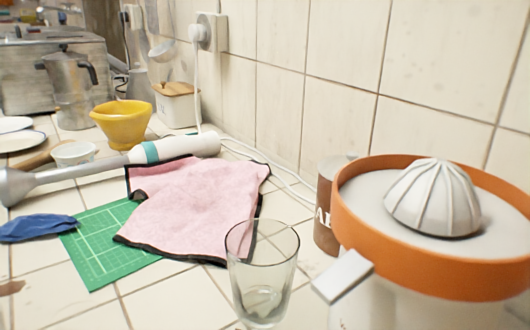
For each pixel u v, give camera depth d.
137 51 1.397
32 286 0.407
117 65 1.507
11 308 0.380
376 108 0.486
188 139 0.692
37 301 0.387
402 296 0.251
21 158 0.719
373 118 0.493
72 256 0.450
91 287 0.403
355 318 0.290
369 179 0.337
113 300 0.393
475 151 0.385
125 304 0.386
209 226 0.498
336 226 0.278
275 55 0.649
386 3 0.437
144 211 0.519
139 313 0.376
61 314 0.372
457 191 0.256
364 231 0.242
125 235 0.478
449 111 0.400
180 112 0.878
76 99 0.849
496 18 0.342
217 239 0.473
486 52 0.356
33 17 4.233
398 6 0.425
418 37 0.412
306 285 0.417
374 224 0.271
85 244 0.472
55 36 0.961
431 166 0.267
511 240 0.256
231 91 0.819
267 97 0.701
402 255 0.225
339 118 0.547
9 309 0.377
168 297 0.396
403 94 0.445
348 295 0.295
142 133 0.774
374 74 0.475
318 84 0.571
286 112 0.658
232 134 0.861
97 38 0.975
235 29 0.747
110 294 0.399
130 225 0.494
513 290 0.224
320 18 0.536
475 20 0.358
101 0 1.731
